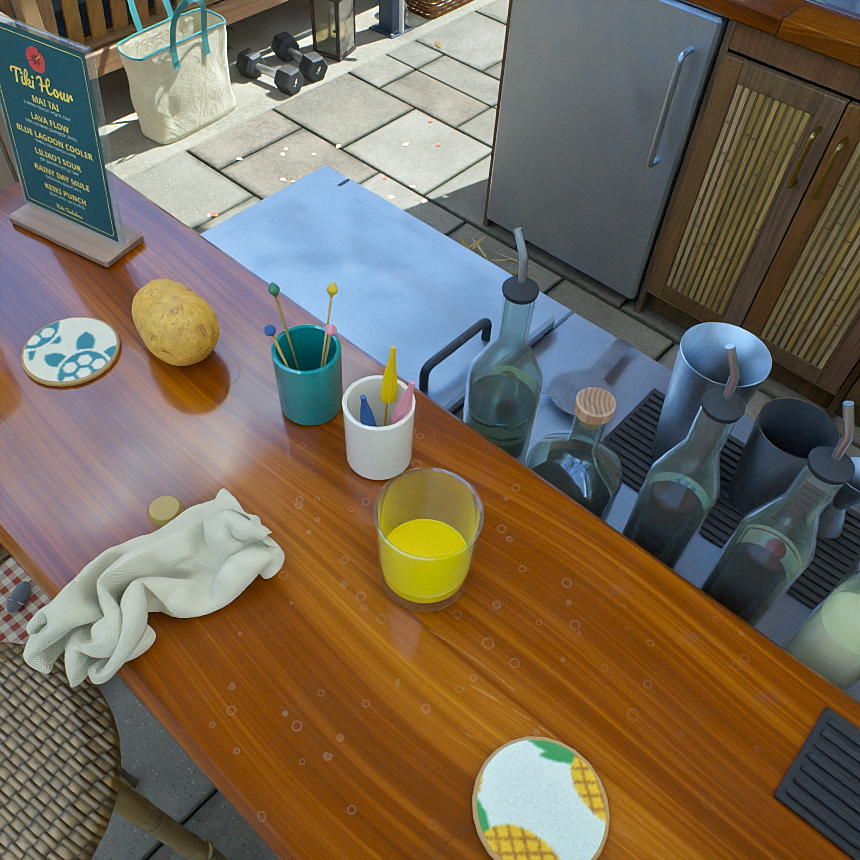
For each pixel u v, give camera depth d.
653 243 2.225
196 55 2.767
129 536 0.674
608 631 0.636
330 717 0.586
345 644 0.621
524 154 2.332
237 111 3.036
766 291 2.047
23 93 0.821
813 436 0.856
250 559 0.625
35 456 0.721
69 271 0.878
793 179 1.795
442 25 3.544
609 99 2.039
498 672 0.612
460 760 0.570
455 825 0.543
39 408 0.756
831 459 0.572
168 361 0.764
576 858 0.529
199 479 0.712
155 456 0.726
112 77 3.156
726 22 1.763
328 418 0.753
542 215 2.419
